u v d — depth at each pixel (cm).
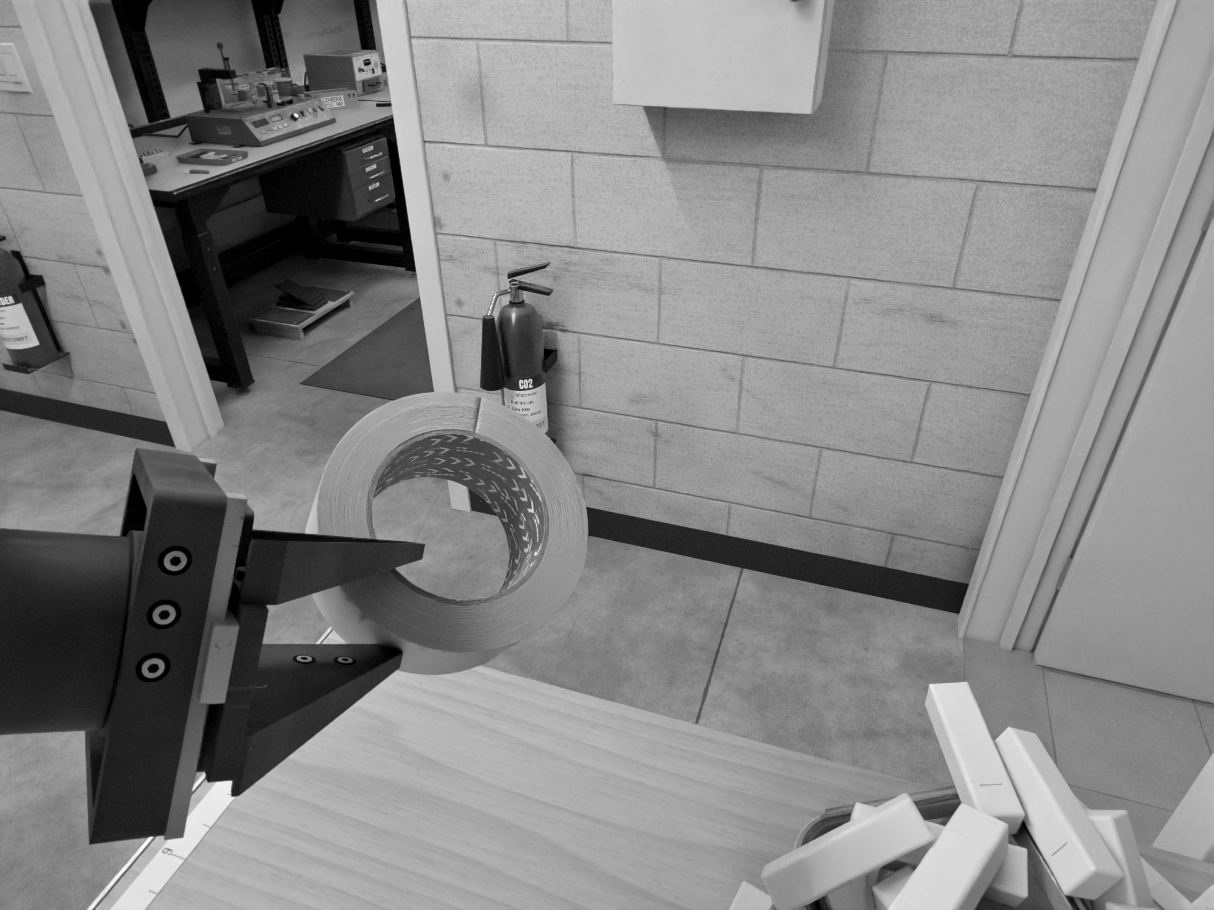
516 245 182.2
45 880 142.2
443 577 208.8
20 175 221.3
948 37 134.4
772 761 61.7
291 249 419.5
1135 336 142.0
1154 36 119.5
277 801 59.2
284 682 27.2
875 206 152.5
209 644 21.7
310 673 28.4
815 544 199.3
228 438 267.6
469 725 64.7
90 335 247.6
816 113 147.3
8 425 276.0
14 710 20.3
